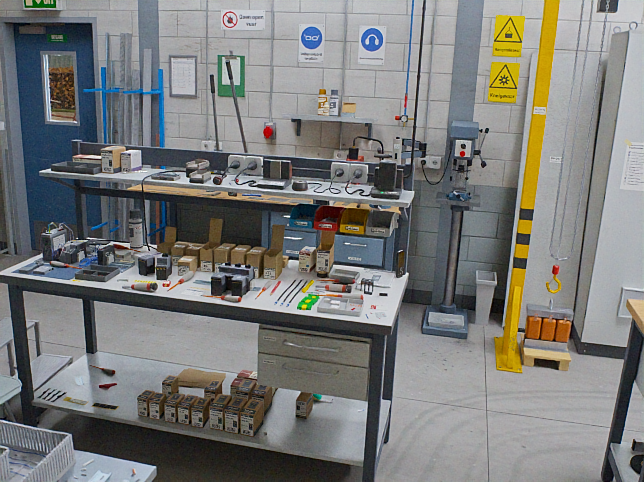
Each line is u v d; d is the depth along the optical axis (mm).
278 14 4707
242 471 2895
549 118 4378
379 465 2978
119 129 5218
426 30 4491
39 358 3464
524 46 4364
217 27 4842
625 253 3967
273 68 4823
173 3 4874
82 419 3250
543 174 4430
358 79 4694
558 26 4279
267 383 2575
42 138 5635
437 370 3943
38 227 5892
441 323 4446
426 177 4765
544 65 3644
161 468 2889
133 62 5079
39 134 5632
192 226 5336
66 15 5110
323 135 4868
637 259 3959
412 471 2941
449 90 4561
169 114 5122
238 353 4071
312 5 4632
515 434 3269
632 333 2681
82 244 2945
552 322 4030
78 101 5454
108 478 1460
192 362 3924
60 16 5125
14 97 5524
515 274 4004
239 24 4792
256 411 2731
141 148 3084
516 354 4175
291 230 4413
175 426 2791
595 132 4319
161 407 2841
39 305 4703
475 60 4460
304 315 2421
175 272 2836
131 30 5012
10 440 1545
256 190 2710
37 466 1364
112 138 5199
